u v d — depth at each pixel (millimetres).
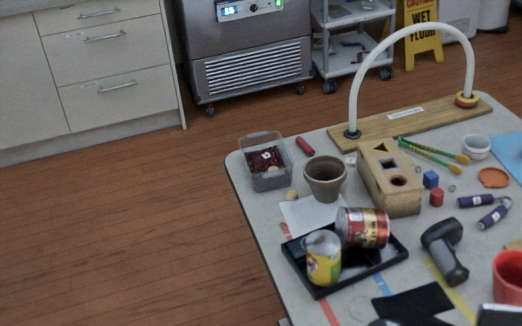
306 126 3025
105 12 2579
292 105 3209
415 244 1333
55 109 2791
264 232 1404
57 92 2749
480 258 1284
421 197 1383
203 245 2362
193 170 2786
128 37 2718
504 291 1124
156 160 2877
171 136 3045
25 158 2950
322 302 1217
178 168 2808
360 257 1306
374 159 1467
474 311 1170
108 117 2904
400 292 1222
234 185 1564
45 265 2337
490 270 1254
